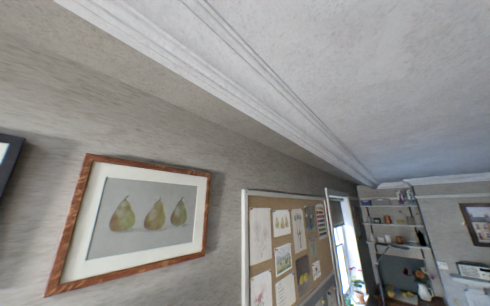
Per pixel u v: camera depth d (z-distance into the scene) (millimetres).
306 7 355
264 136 1007
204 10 342
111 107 524
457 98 662
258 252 859
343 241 2455
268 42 430
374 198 3186
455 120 834
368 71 526
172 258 548
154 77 544
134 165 513
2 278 329
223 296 679
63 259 377
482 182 2234
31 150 388
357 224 2714
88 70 500
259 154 1076
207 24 362
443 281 2263
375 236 3074
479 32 410
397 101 678
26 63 410
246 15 369
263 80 513
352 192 3019
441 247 2337
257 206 932
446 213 2374
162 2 312
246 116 783
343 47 446
